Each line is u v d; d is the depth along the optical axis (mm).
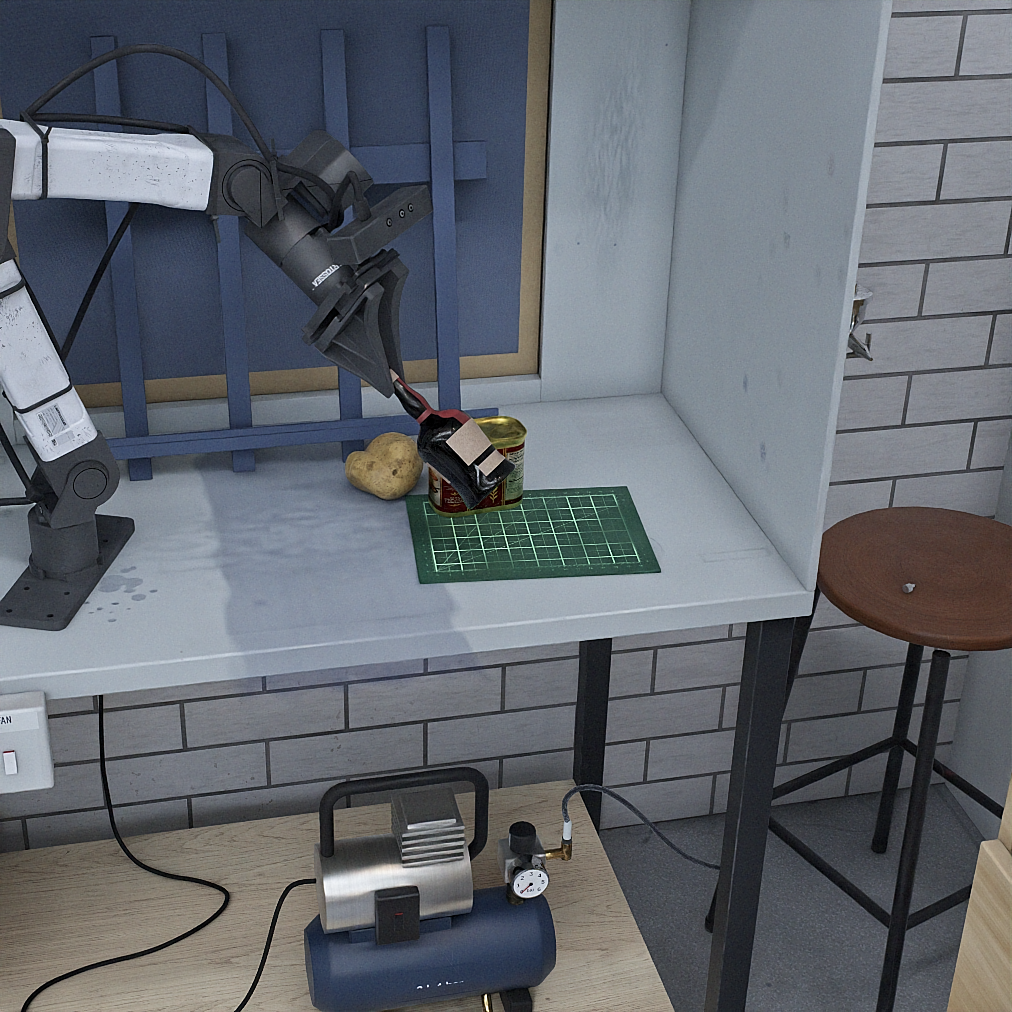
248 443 1856
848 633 2690
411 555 1739
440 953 2035
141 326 1909
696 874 2679
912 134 2304
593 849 2392
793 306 1665
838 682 2733
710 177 1855
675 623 1680
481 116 1886
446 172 1843
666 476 1901
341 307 1614
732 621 1695
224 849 2372
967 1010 1161
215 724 2494
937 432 2546
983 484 2612
